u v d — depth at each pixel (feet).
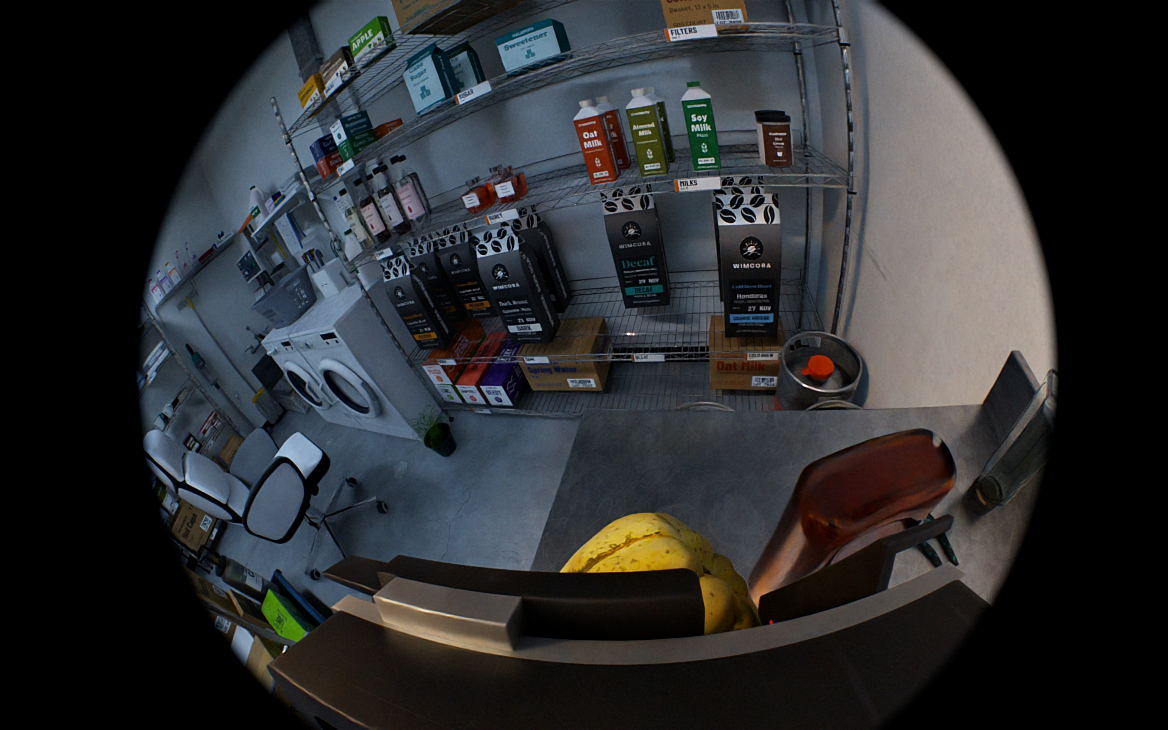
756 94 2.849
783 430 1.258
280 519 3.113
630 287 4.405
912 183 1.451
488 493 4.911
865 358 2.695
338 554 4.479
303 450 4.033
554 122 3.649
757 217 2.875
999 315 0.860
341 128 2.680
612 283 5.170
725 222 2.981
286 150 4.267
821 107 2.652
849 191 2.133
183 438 4.955
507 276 3.913
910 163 1.400
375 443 6.335
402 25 1.920
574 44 2.884
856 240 2.648
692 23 1.831
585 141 2.649
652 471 1.296
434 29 2.227
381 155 4.279
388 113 3.748
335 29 2.606
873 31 1.110
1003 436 0.771
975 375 1.078
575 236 4.758
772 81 2.679
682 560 0.370
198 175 4.533
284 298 4.917
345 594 3.897
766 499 1.085
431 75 2.351
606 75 3.112
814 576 0.225
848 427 1.167
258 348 7.718
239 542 4.910
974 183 0.847
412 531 4.641
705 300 4.967
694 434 1.366
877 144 1.763
